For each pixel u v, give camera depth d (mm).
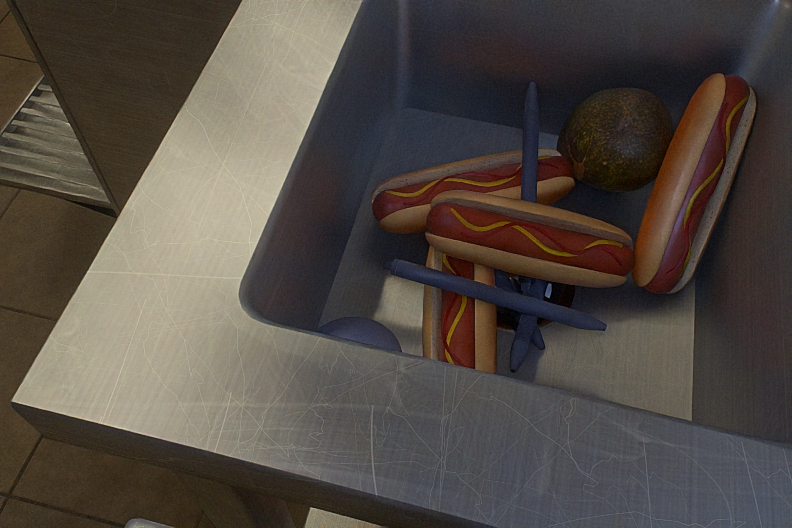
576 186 560
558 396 306
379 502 285
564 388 469
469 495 284
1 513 1137
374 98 529
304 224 411
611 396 466
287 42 426
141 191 364
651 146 480
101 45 801
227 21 726
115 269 339
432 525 292
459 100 586
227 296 331
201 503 478
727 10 468
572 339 489
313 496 302
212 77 409
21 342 1297
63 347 317
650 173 492
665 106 495
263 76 410
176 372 311
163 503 1146
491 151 579
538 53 530
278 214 360
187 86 820
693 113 470
